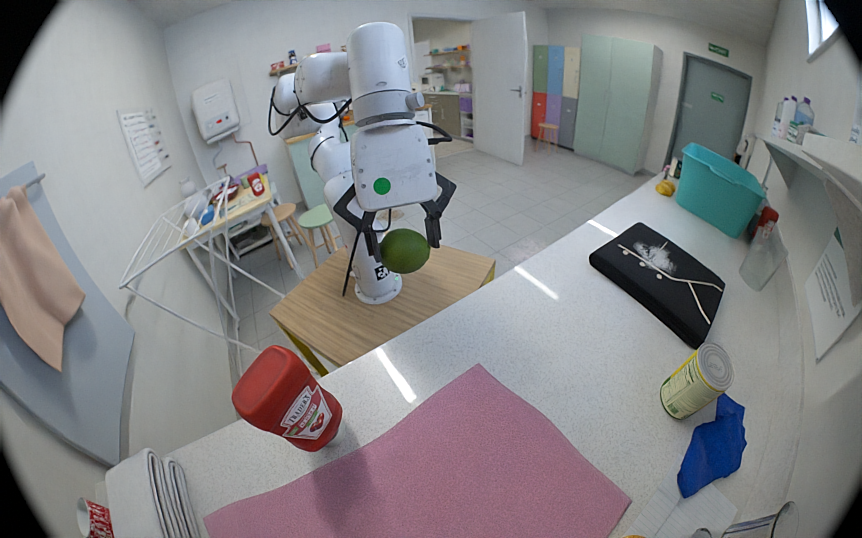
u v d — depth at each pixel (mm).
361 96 254
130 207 676
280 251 2251
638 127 2636
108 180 493
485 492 242
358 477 259
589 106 3082
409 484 255
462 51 3567
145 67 676
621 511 188
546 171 3173
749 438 179
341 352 552
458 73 3987
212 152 1911
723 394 252
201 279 1367
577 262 522
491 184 2901
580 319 417
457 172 3221
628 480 219
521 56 2333
